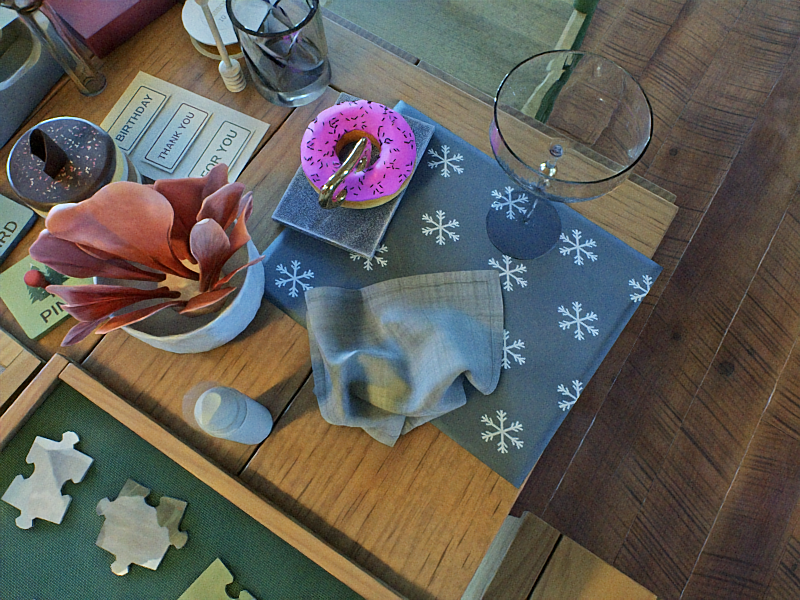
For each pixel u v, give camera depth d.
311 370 0.483
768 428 1.223
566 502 1.173
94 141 0.459
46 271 0.498
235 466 0.457
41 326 0.483
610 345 0.490
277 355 0.485
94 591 0.421
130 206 0.361
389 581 0.433
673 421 1.226
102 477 0.445
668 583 1.129
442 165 0.542
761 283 1.324
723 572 1.136
